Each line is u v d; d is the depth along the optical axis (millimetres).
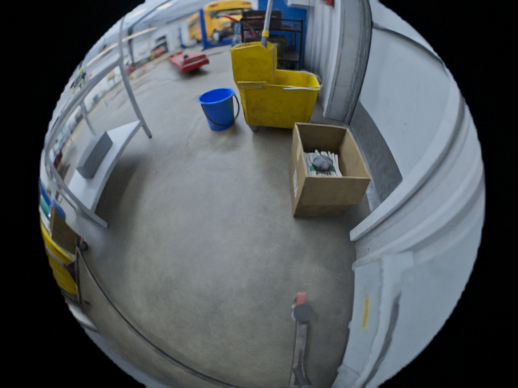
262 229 784
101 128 1698
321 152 780
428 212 265
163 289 612
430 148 229
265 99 868
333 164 744
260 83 759
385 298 254
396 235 414
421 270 159
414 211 334
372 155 890
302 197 652
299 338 405
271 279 660
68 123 2841
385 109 666
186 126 1252
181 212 835
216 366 402
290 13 1163
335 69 870
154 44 8516
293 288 635
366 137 952
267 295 622
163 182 945
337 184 550
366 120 921
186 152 1076
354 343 264
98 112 2673
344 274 648
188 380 290
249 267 691
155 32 7002
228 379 350
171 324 514
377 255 478
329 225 783
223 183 926
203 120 1279
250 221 807
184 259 703
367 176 548
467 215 86
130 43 5013
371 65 656
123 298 533
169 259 698
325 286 628
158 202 869
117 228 768
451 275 62
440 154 191
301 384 187
